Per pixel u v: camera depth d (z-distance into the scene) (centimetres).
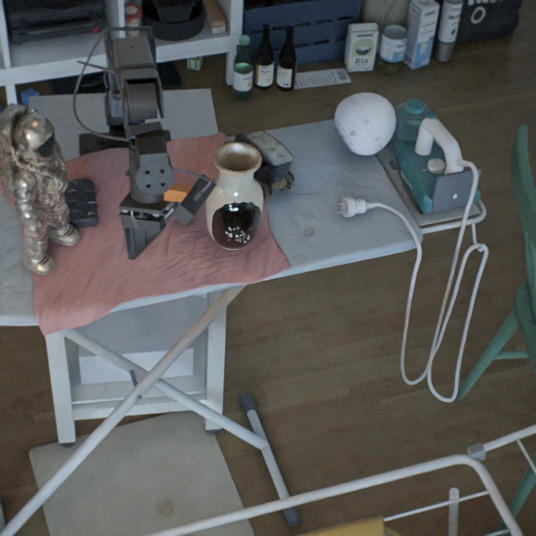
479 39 413.4
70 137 245.3
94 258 207.6
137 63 193.3
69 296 200.8
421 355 311.4
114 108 224.4
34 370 301.5
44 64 358.1
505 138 376.9
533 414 299.5
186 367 280.4
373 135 223.3
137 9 365.7
